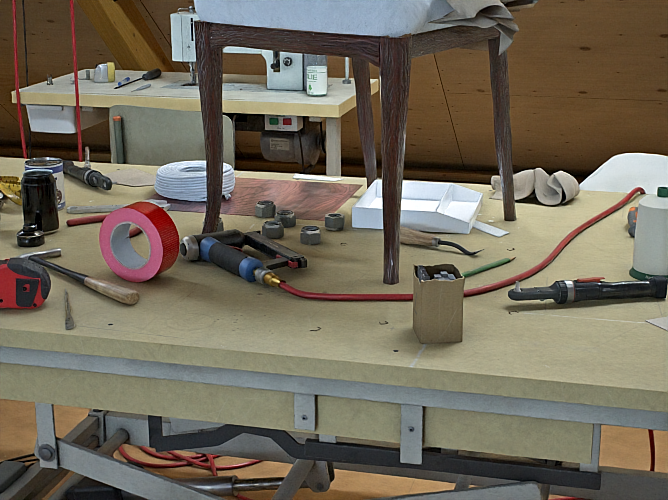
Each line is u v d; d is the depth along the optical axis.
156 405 1.839
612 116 5.492
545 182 2.517
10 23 5.522
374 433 1.756
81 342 1.772
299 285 1.992
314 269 2.076
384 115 1.932
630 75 5.112
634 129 5.582
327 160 4.072
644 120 5.482
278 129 3.864
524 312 1.860
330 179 2.721
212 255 2.079
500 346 1.721
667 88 5.170
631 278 2.022
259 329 1.791
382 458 2.038
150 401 1.839
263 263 2.032
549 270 2.066
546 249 2.188
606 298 1.900
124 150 3.691
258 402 1.791
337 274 2.049
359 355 1.689
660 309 1.871
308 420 1.765
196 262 2.118
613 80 5.175
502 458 2.634
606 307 1.881
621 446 3.244
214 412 1.816
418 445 1.730
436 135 5.968
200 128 3.529
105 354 1.767
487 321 1.821
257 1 2.013
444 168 6.339
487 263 2.106
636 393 1.575
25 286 1.868
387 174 1.960
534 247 2.200
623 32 4.795
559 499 2.943
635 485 2.563
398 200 1.975
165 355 1.742
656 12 4.623
